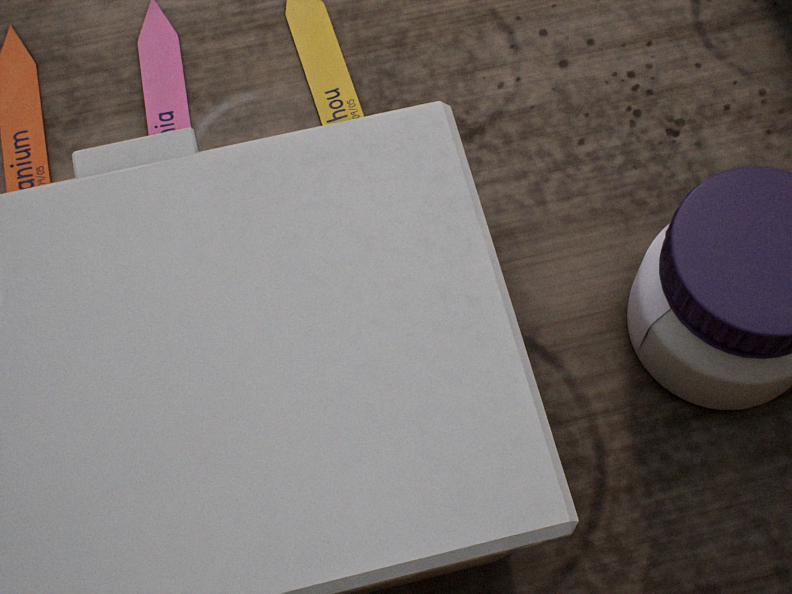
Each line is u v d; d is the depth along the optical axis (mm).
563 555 404
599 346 435
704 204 383
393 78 483
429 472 336
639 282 411
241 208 371
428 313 356
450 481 335
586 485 414
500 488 334
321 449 339
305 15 495
